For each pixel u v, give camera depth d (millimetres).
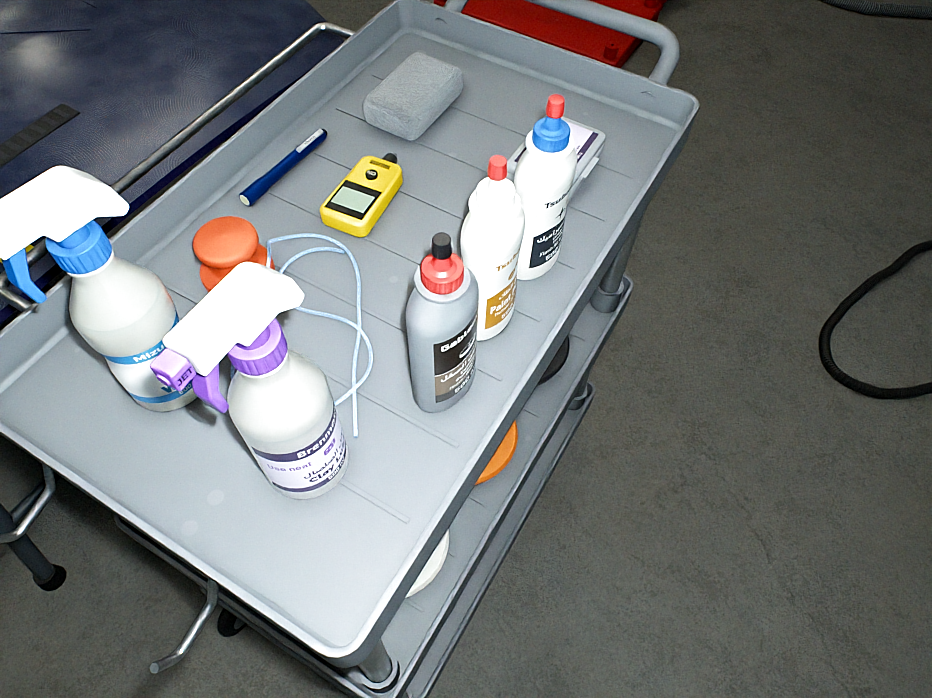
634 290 1773
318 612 517
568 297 686
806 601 1347
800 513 1446
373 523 556
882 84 2268
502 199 528
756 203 1954
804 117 2169
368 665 655
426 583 839
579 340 1068
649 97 826
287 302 420
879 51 2371
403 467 583
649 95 823
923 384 1602
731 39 2399
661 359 1656
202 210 745
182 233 727
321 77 830
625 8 2397
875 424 1566
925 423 1569
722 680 1266
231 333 380
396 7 904
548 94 866
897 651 1298
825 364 1635
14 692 1240
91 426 600
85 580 1351
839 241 1877
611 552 1395
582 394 1353
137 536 843
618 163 797
